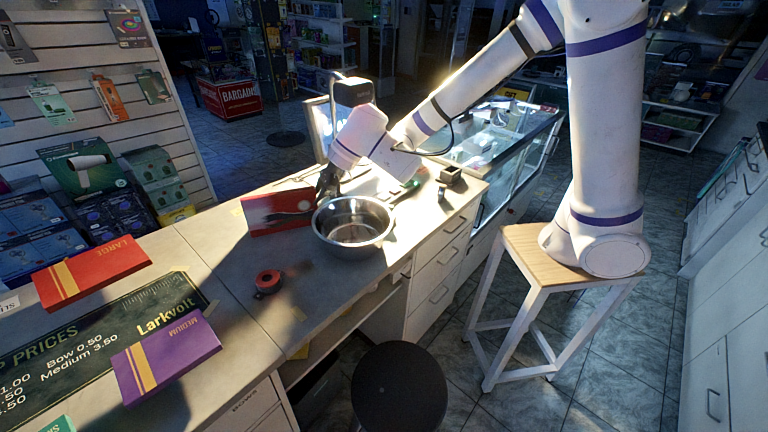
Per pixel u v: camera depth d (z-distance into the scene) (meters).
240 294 0.767
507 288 1.982
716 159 3.704
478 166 1.599
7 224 1.458
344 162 0.873
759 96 3.452
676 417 1.414
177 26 5.624
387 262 0.874
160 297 0.752
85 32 1.555
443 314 1.805
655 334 1.754
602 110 0.622
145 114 1.877
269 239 0.934
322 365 1.514
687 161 3.632
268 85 3.233
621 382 1.529
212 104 4.073
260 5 2.766
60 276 0.715
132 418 0.547
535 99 4.476
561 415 1.399
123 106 1.673
